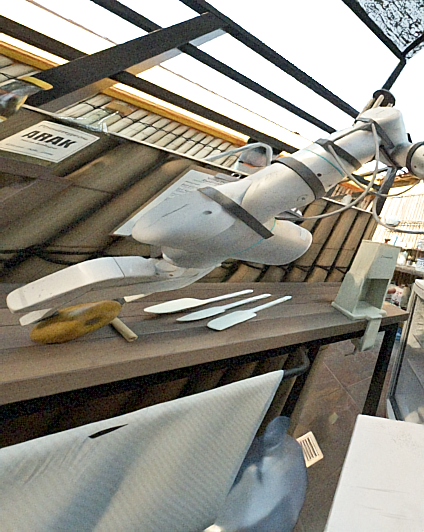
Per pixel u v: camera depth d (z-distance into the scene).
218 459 0.259
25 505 0.173
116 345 0.273
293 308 0.509
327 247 0.922
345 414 0.967
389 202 4.161
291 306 0.521
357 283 0.569
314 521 0.589
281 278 0.784
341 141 0.351
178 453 0.236
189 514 0.234
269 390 0.307
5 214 0.380
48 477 0.182
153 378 0.271
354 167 0.376
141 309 0.380
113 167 0.521
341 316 0.508
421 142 0.406
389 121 0.388
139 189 0.547
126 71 0.573
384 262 0.622
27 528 0.170
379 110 0.415
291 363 0.742
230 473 0.264
